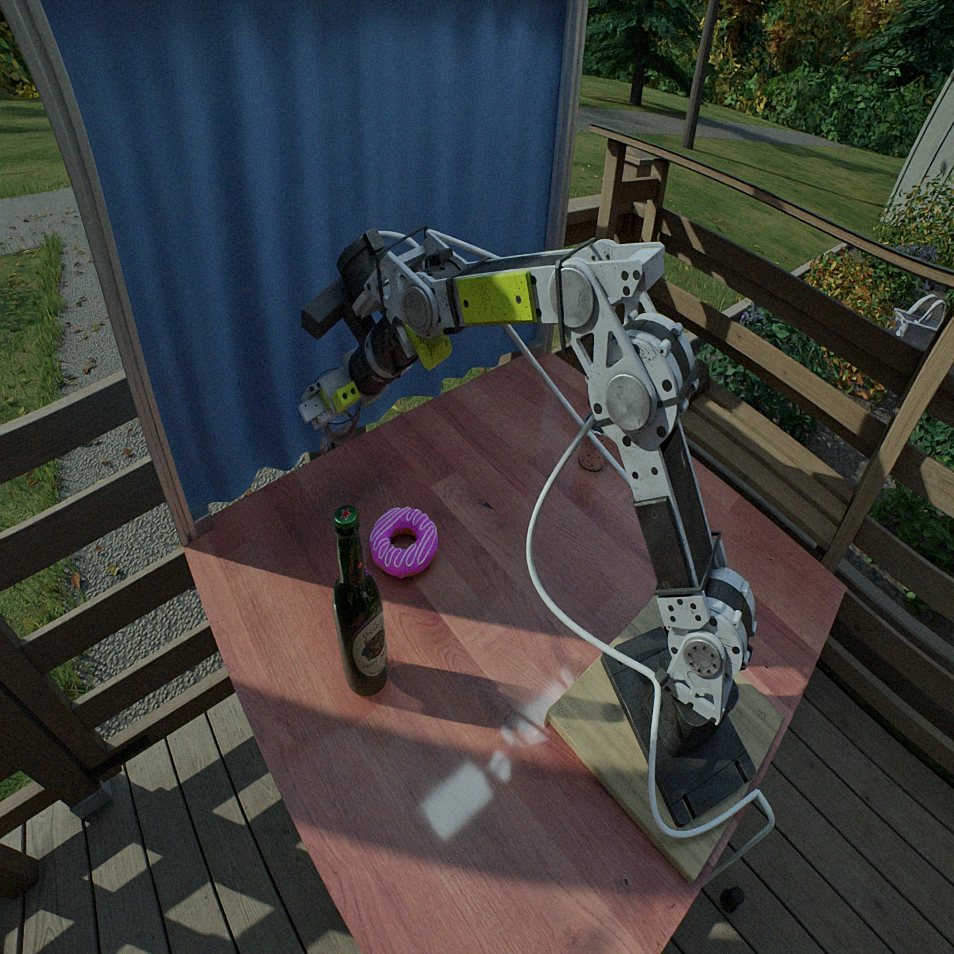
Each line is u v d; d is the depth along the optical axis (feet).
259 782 3.978
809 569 2.477
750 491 5.416
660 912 1.428
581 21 2.539
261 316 2.285
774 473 3.987
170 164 1.714
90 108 1.439
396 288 1.693
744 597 1.500
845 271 9.061
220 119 1.776
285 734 1.809
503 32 2.433
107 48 1.412
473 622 2.214
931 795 3.912
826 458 6.218
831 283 9.771
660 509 1.399
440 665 2.065
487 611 2.256
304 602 2.223
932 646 3.990
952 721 4.003
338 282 1.998
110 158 1.549
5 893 3.021
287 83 1.884
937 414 3.201
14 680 2.653
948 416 3.145
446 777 1.755
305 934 3.212
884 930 3.235
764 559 2.520
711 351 6.893
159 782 3.819
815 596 2.350
